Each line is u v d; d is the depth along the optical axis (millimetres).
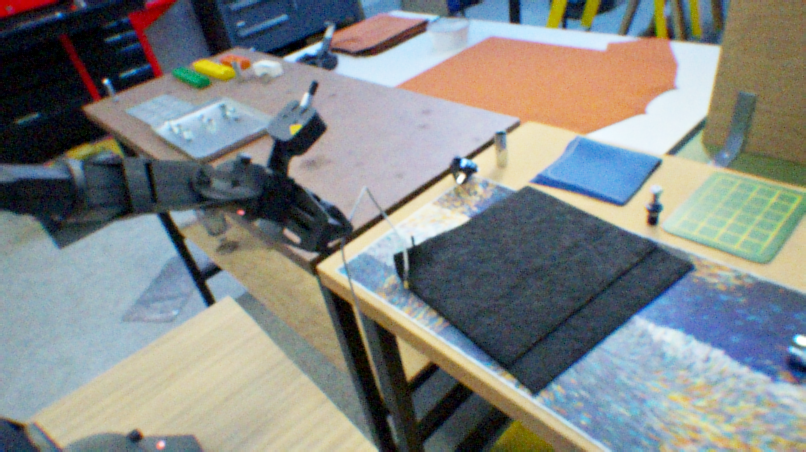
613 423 517
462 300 672
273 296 1485
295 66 1579
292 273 1554
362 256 792
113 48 3143
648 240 706
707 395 525
